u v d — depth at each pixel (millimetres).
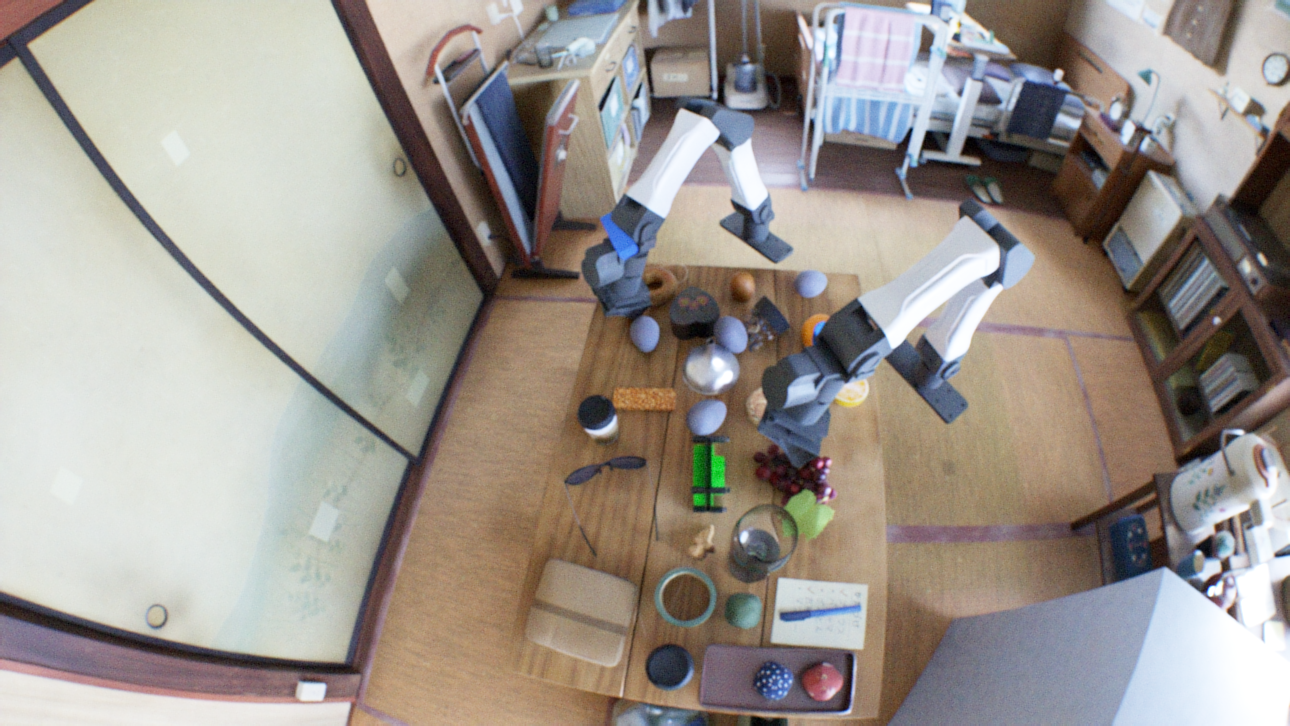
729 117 710
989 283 517
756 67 2687
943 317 649
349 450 1317
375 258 1350
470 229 1854
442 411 1775
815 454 642
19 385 363
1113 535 940
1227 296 844
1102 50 1605
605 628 631
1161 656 315
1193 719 230
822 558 677
